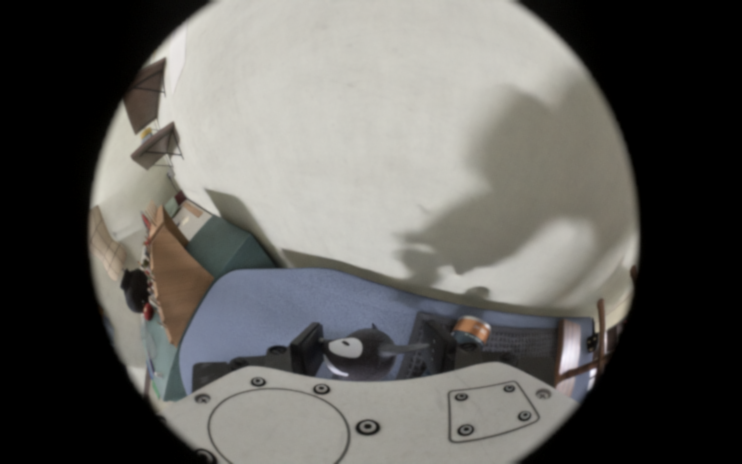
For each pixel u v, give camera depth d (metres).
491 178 0.092
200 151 0.214
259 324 0.181
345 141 0.120
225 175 0.236
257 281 0.232
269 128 0.131
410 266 0.210
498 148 0.075
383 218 0.167
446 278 0.199
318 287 0.226
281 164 0.164
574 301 0.097
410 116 0.089
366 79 0.078
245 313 0.191
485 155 0.084
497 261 0.141
